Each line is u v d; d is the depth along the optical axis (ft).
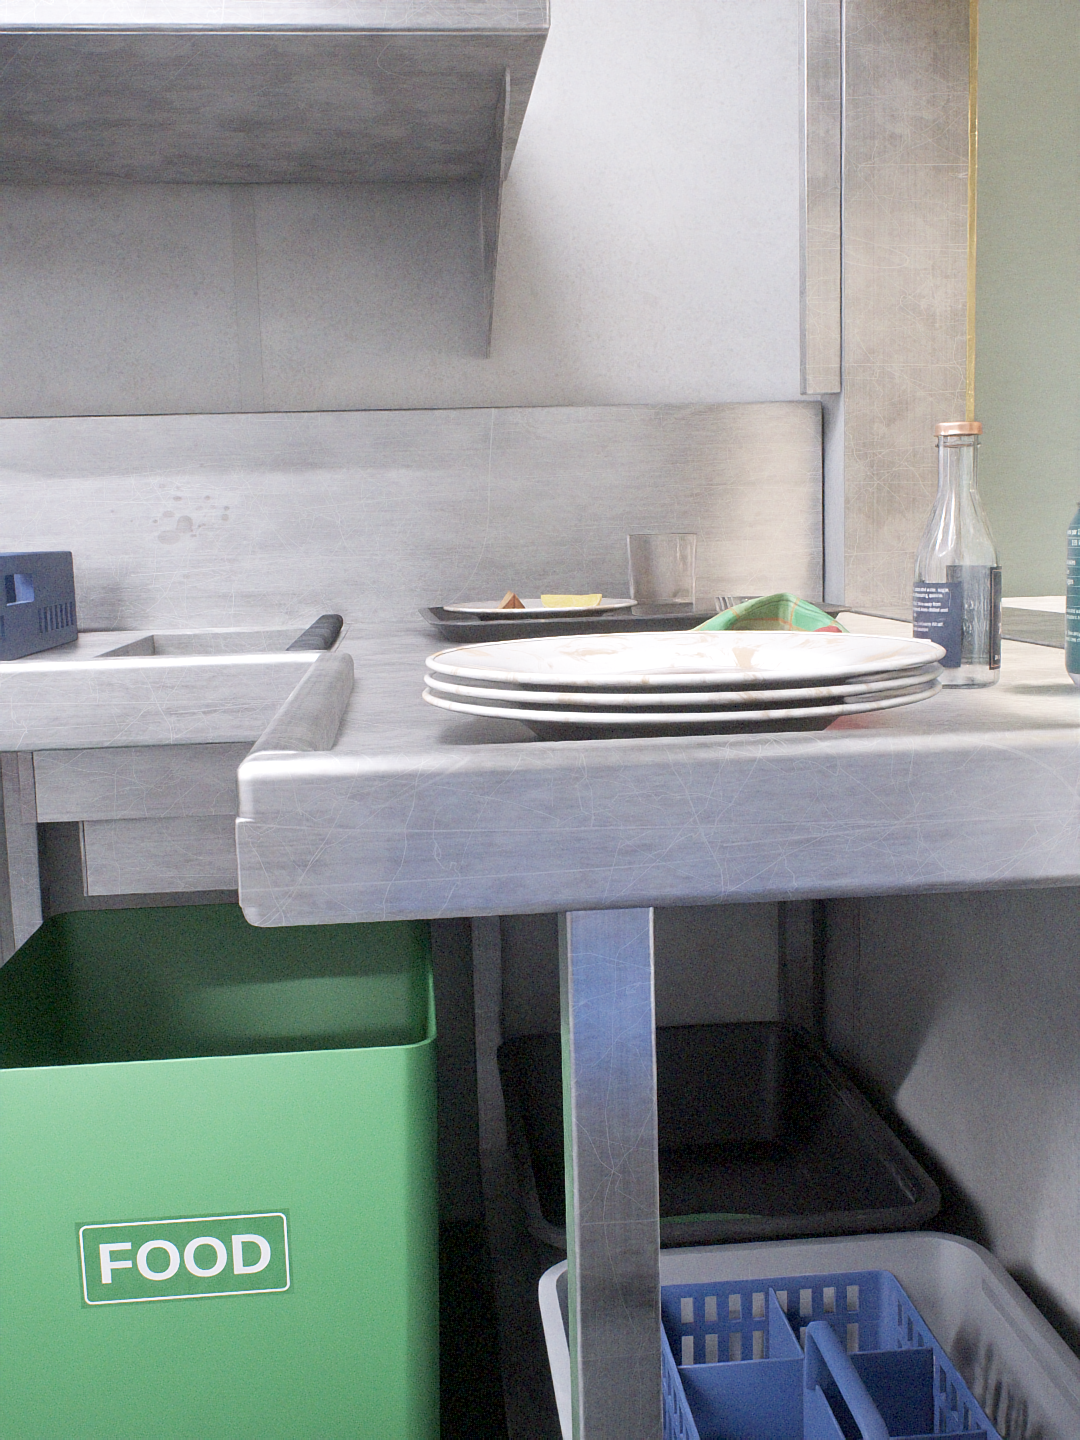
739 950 6.294
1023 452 6.132
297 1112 3.808
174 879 4.047
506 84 4.376
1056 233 6.029
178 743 3.533
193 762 3.789
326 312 5.805
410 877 1.848
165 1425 3.911
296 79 4.427
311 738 2.062
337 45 4.132
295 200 5.741
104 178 5.560
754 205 5.904
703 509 5.955
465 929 6.173
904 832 1.900
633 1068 2.048
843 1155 5.237
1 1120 3.739
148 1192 3.805
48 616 4.907
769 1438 3.661
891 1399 3.678
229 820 4.040
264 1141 3.812
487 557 5.900
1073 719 2.504
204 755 3.789
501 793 1.846
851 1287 4.137
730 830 1.878
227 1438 3.933
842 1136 5.260
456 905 1.860
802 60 5.573
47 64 4.225
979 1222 4.628
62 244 5.684
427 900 1.854
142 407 5.788
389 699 3.107
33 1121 3.748
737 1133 5.971
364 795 1.830
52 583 4.980
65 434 5.692
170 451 5.736
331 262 5.783
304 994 5.417
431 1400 4.008
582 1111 2.049
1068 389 6.115
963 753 1.894
